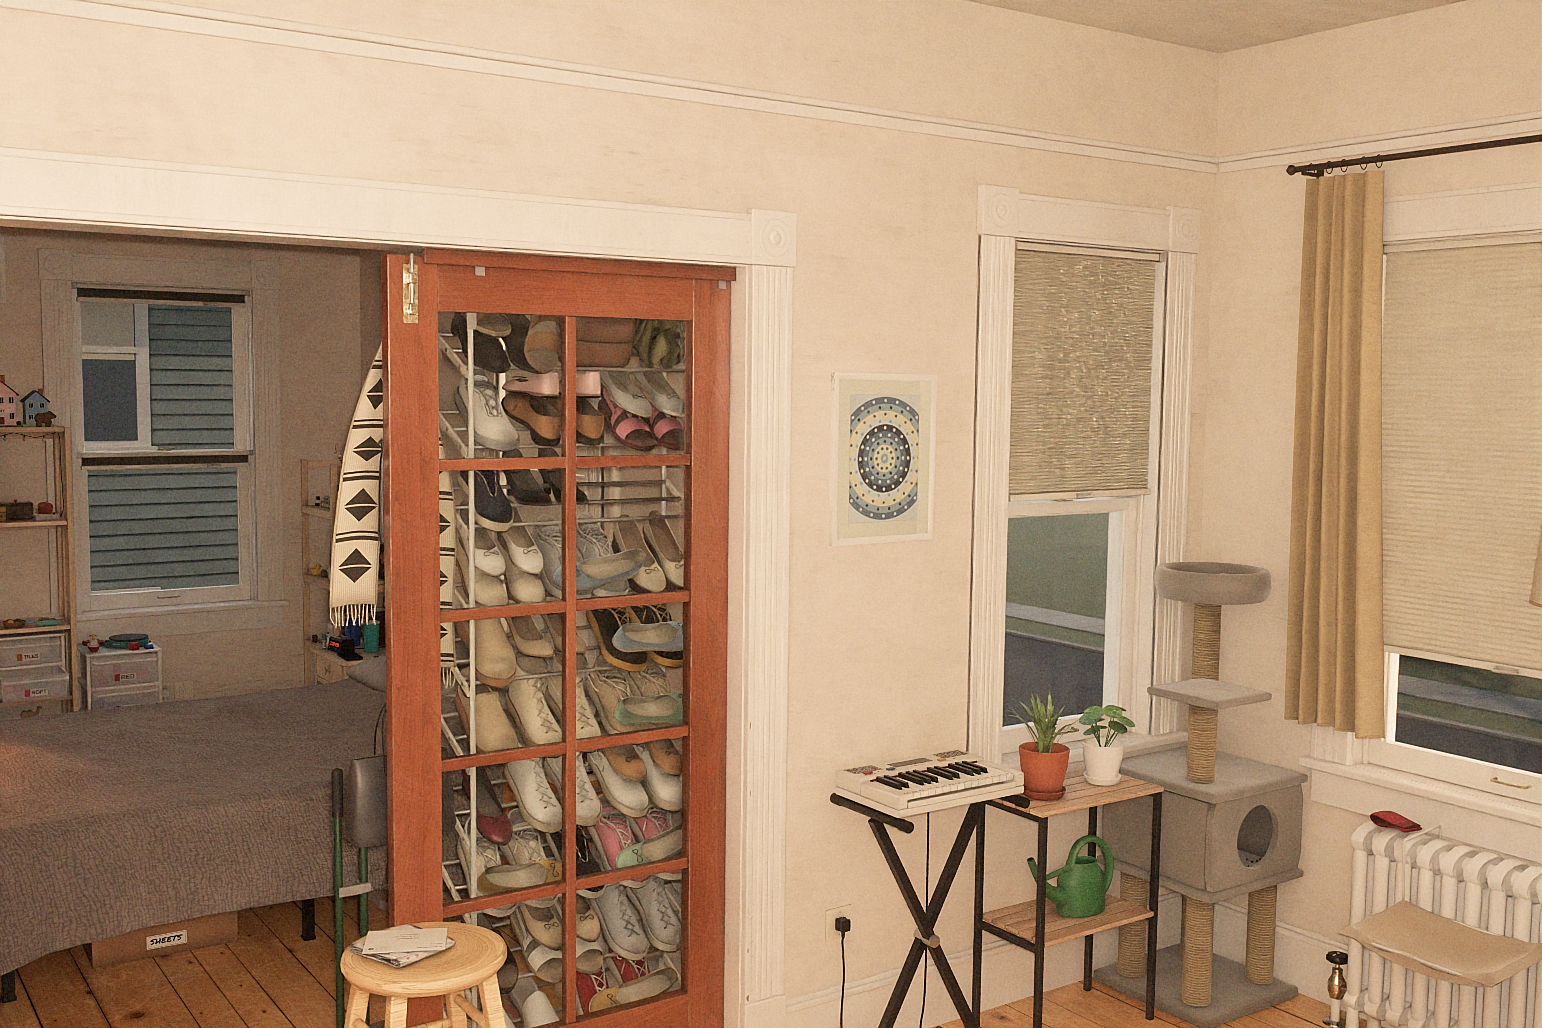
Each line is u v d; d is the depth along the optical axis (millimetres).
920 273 3861
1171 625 4514
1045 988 4324
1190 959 4136
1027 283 4092
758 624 3636
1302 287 4159
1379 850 3921
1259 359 4384
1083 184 4174
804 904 3809
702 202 3468
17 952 4055
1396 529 4053
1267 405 4367
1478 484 3852
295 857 4504
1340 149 4120
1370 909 4015
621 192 3345
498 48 3150
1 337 6281
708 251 3467
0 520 6023
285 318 6951
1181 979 4330
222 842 4394
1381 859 3923
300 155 2932
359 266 7131
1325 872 4269
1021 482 4141
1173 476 4464
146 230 2831
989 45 3934
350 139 2986
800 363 3665
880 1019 3967
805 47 3599
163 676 6767
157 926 4500
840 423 3738
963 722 4076
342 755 4900
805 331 3666
